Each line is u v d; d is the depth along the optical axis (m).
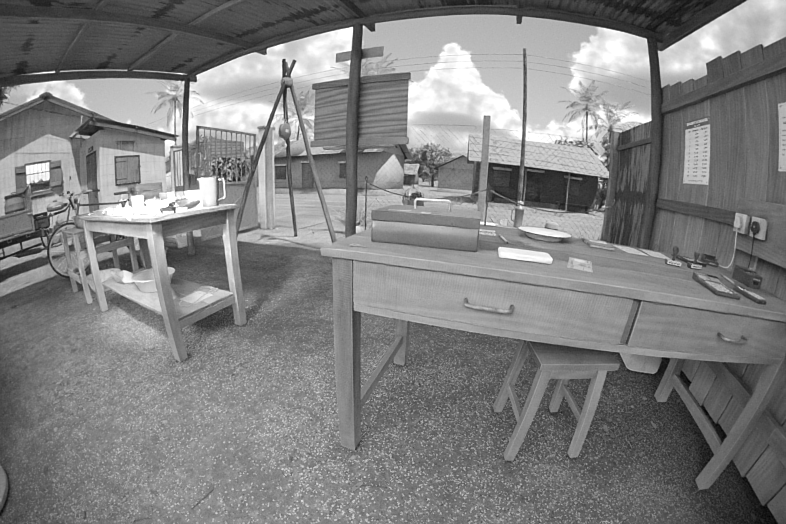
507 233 1.111
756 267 0.656
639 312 0.543
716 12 0.607
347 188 2.478
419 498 0.797
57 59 1.258
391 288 0.748
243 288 2.495
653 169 1.579
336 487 0.828
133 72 2.289
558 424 1.073
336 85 2.339
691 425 0.858
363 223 6.123
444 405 1.240
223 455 0.886
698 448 0.718
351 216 2.541
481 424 1.118
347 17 2.257
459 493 0.808
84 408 0.881
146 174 5.576
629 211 2.866
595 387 0.811
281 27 2.357
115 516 0.501
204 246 4.026
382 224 0.827
